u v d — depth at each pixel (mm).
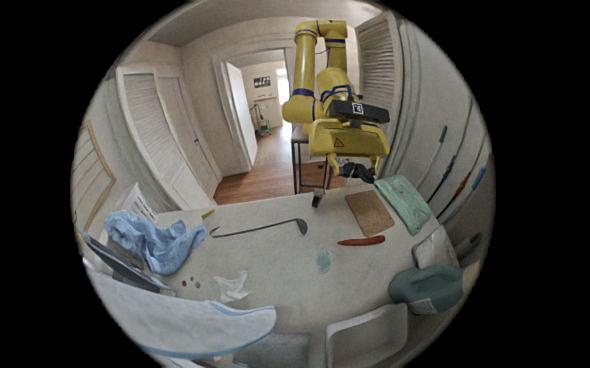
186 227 417
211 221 433
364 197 426
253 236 377
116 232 119
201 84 1031
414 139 447
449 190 224
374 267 243
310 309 202
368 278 226
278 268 296
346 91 184
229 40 609
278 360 74
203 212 472
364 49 315
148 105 355
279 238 364
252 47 775
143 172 489
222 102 1319
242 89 1819
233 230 398
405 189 399
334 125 213
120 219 151
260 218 426
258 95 3513
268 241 360
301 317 188
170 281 233
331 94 202
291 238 360
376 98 525
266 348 103
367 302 176
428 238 194
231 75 1218
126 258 149
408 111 375
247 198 1762
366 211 380
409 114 385
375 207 384
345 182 1409
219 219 438
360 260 271
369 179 210
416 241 240
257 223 412
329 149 215
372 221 347
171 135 718
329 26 145
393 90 347
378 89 464
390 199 373
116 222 126
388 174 771
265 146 3042
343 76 188
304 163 2249
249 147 2262
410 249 232
